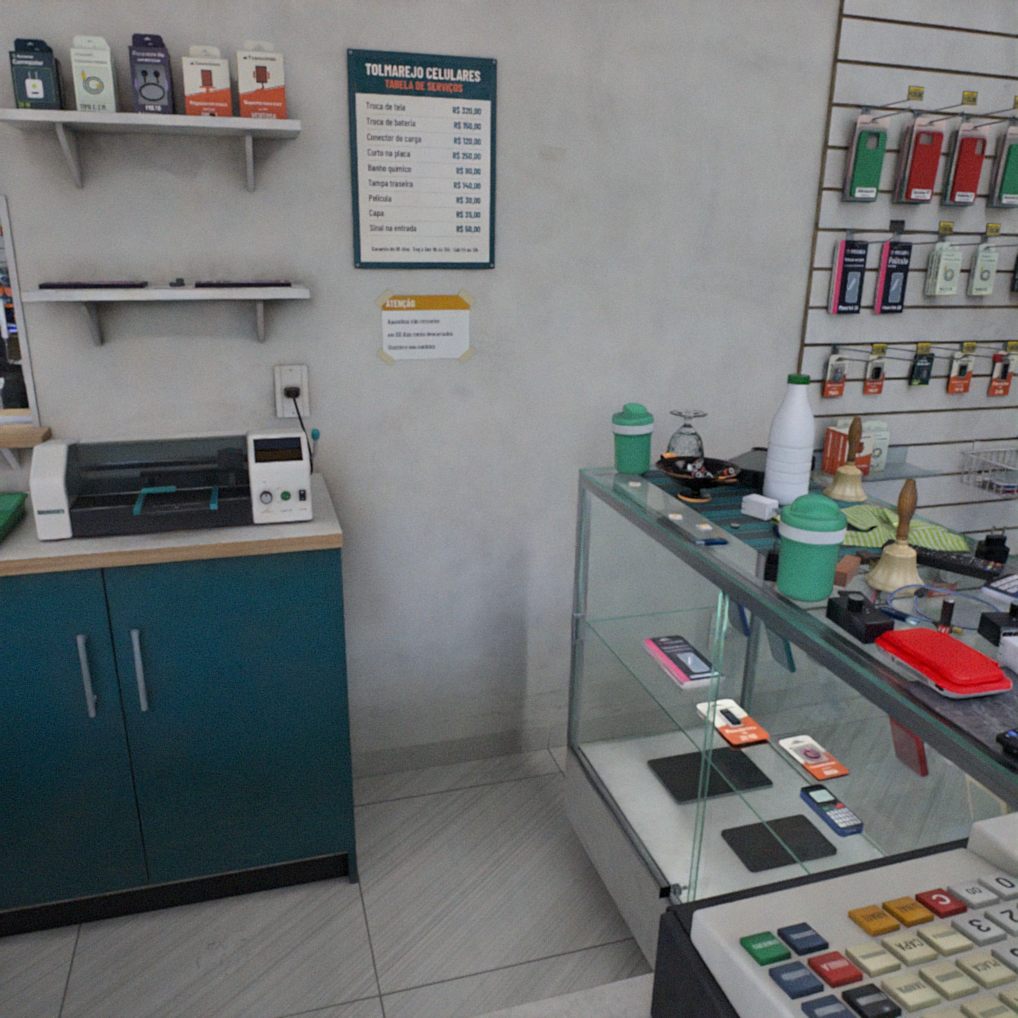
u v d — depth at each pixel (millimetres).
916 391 2440
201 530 1631
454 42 1831
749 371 2285
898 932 523
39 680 1581
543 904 1897
